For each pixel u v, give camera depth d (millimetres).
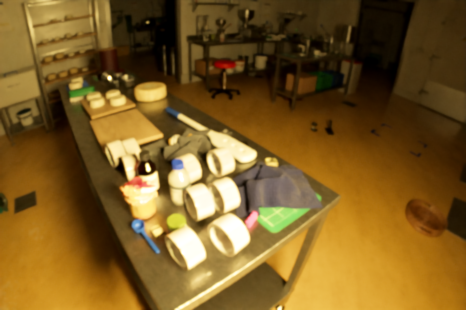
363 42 7580
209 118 1266
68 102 1495
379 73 7091
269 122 3324
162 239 642
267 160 963
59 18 2809
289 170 881
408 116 3978
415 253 1567
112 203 744
